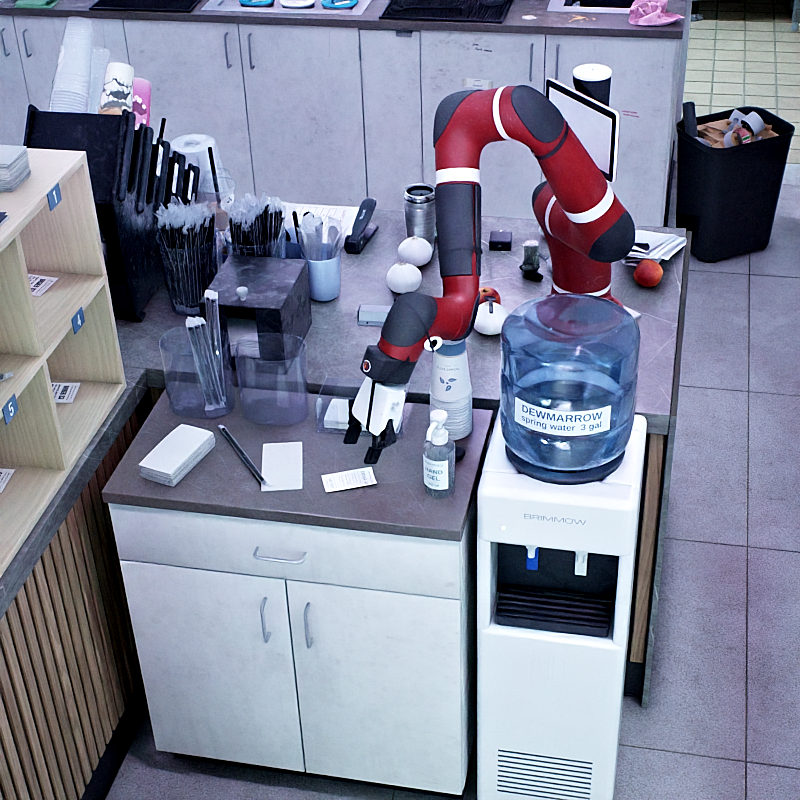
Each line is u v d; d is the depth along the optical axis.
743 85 6.809
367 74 5.267
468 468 2.858
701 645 3.664
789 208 5.706
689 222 5.339
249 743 3.219
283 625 2.968
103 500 2.858
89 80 3.303
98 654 3.189
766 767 3.320
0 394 2.597
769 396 4.598
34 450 2.849
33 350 2.697
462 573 2.804
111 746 3.344
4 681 2.728
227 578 2.923
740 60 7.077
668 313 3.313
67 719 3.049
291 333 3.162
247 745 3.224
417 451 2.914
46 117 3.229
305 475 2.862
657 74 5.014
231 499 2.806
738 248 5.356
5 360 2.696
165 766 3.399
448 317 2.700
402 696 3.014
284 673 3.055
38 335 2.683
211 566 2.913
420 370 3.152
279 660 3.034
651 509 3.166
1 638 2.704
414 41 5.151
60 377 3.151
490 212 5.479
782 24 7.483
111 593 3.243
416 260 3.508
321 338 3.284
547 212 3.022
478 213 2.757
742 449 4.364
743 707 3.479
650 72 5.016
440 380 2.870
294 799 3.299
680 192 5.332
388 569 2.808
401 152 5.422
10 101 5.665
